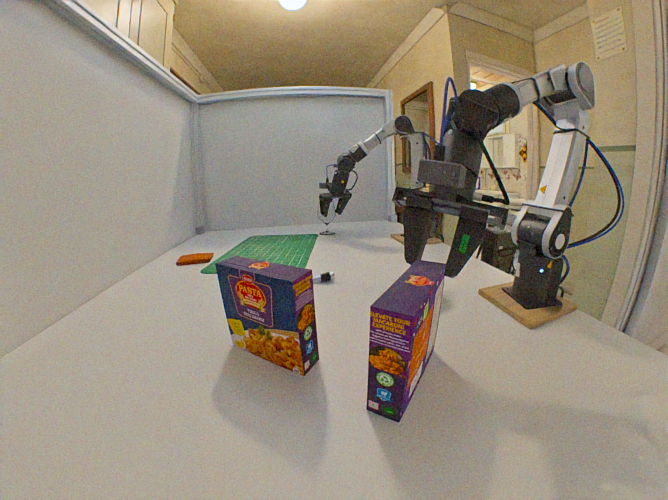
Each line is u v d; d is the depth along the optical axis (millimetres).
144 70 591
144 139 658
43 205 304
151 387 223
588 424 146
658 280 617
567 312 329
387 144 1210
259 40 2053
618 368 194
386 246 827
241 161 1148
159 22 754
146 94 634
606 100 642
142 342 303
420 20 1758
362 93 1128
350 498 131
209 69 2504
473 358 277
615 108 615
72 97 346
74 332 294
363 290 506
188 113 988
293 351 266
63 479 100
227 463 153
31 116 259
